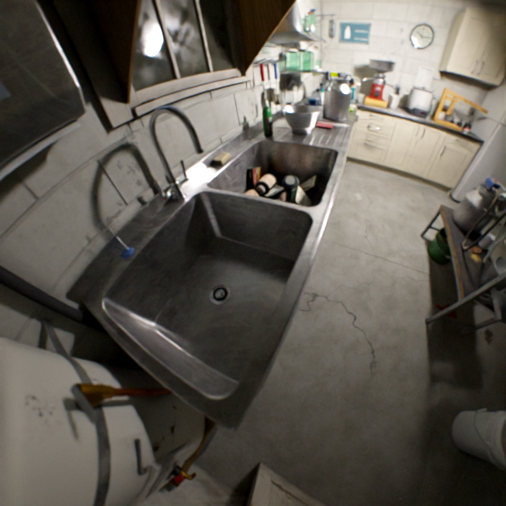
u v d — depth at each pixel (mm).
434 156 1645
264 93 933
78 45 201
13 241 256
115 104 359
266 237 768
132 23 195
